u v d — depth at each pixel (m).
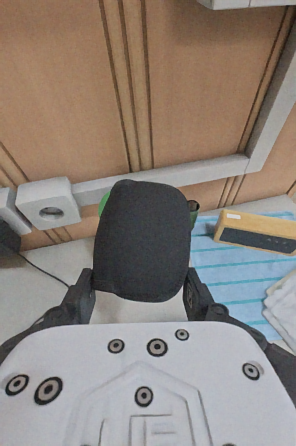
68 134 0.303
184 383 0.067
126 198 0.139
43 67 0.232
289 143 0.433
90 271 0.150
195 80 0.285
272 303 0.420
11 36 0.205
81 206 0.399
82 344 0.078
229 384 0.067
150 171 0.393
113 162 0.364
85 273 0.145
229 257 0.490
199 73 0.278
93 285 0.137
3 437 0.052
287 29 0.260
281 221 0.446
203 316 0.121
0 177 0.332
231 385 0.066
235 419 0.058
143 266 0.127
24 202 0.330
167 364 0.072
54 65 0.233
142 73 0.262
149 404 0.061
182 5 0.218
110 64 0.248
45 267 0.486
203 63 0.270
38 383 0.065
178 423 0.057
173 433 0.055
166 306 0.433
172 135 0.349
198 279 0.143
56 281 0.467
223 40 0.254
